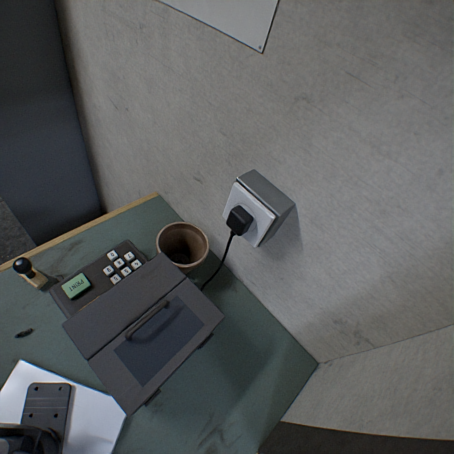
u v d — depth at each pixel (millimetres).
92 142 975
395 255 286
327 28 228
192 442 385
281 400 453
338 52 232
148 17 403
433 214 236
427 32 175
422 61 187
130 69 522
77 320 331
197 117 436
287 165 345
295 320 508
